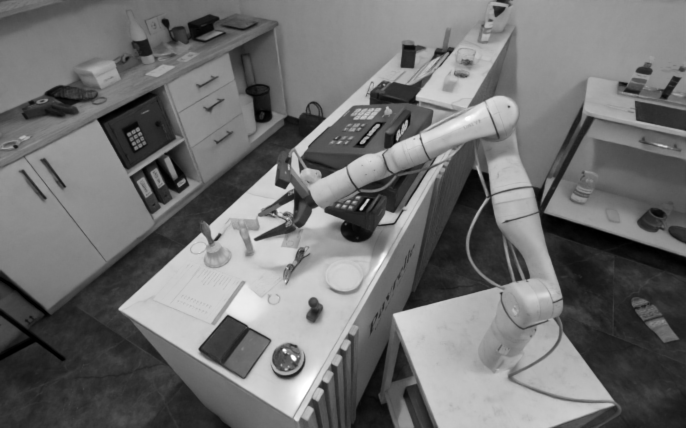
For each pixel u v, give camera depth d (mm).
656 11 1736
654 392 1683
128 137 2010
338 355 903
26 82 1805
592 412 908
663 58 1832
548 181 2423
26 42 1754
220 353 891
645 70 1782
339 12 2485
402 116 1128
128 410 1636
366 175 891
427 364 993
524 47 2093
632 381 1719
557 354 1012
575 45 1972
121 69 2067
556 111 2228
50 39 1834
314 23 2626
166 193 2402
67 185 1765
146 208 2243
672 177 2155
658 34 1784
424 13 2232
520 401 926
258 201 1300
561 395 936
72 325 1931
